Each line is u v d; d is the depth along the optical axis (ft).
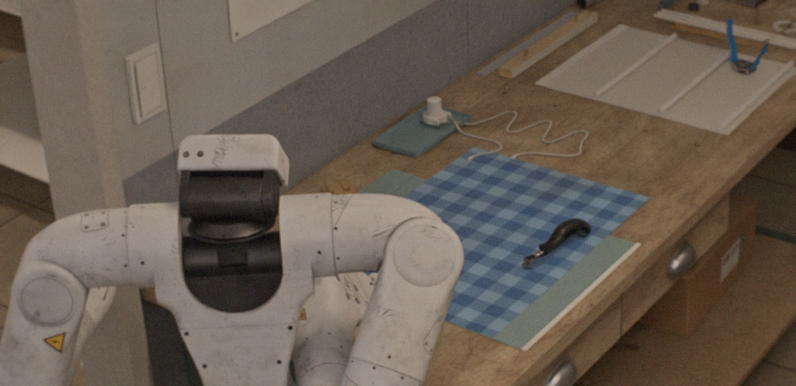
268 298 6.103
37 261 6.029
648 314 11.694
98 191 8.274
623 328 9.065
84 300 6.073
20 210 15.356
